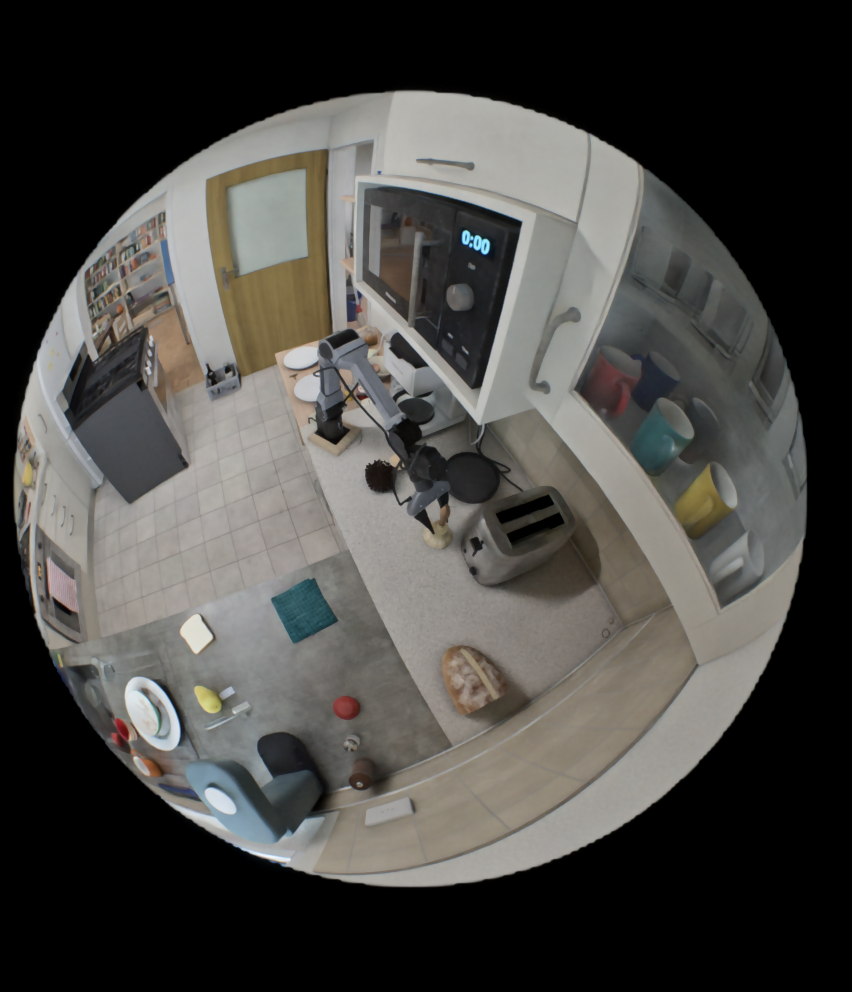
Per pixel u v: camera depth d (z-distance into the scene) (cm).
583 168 17.8
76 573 119.0
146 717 52.4
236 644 73.8
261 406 243.6
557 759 31.7
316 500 203.0
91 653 57.4
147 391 145.3
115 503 185.6
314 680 71.7
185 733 55.3
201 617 74.9
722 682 17.3
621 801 12.3
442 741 65.0
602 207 20.5
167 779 40.0
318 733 63.8
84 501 158.3
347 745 56.5
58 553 101.7
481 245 34.3
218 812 20.4
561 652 78.5
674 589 31.7
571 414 42.1
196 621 74.0
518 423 103.2
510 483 107.4
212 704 58.7
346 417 117.8
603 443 38.4
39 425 89.8
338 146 114.3
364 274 71.5
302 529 192.0
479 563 82.8
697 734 13.0
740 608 20.2
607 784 18.0
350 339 73.8
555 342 39.2
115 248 190.9
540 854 9.6
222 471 209.2
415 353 88.6
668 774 10.5
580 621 83.4
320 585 85.6
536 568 92.1
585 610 85.2
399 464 82.1
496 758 44.8
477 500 100.6
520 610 85.2
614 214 19.9
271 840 19.3
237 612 78.7
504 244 31.1
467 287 40.5
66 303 79.4
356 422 116.8
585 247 26.7
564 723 44.2
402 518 98.2
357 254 69.5
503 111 15.6
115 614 141.7
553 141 16.8
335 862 15.6
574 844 8.4
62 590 90.5
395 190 47.6
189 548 177.1
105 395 123.5
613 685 46.1
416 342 61.0
